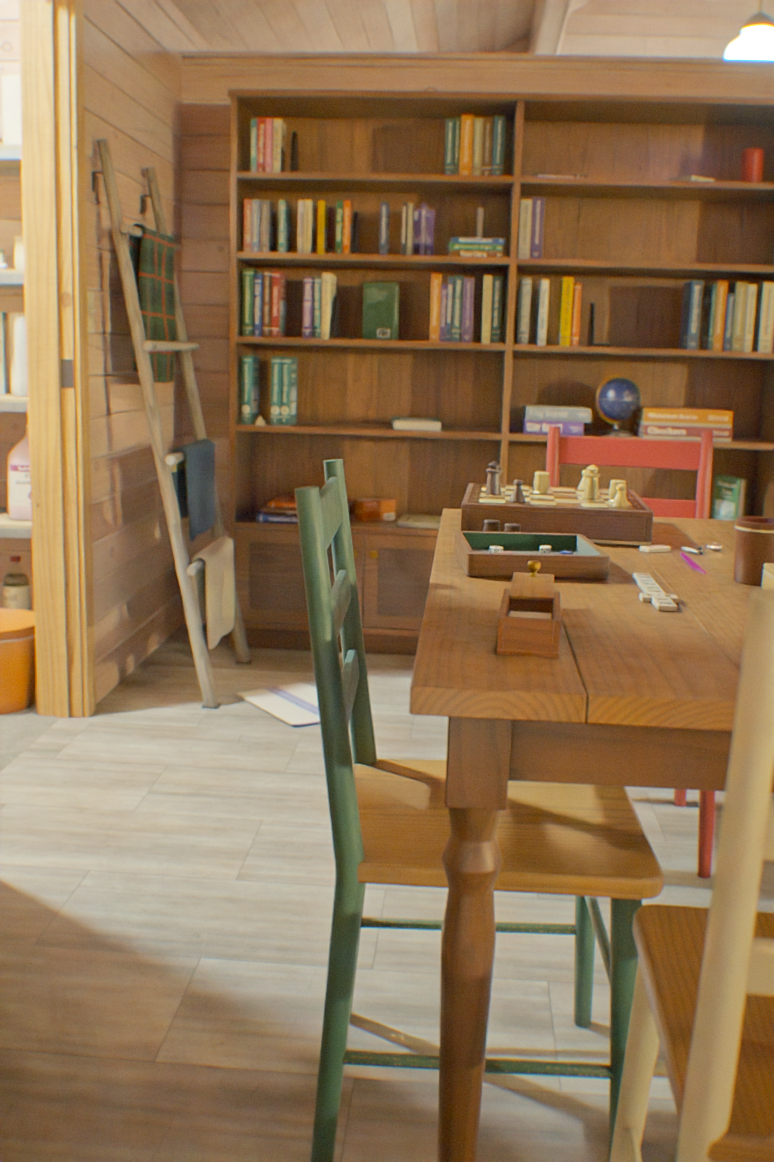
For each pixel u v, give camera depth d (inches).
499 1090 64.46
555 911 85.92
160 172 148.69
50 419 120.57
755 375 158.11
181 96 157.14
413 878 53.75
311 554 50.79
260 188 155.42
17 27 135.61
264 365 163.24
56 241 116.98
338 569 64.87
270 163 147.17
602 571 64.03
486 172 146.12
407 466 164.55
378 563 155.16
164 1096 63.03
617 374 159.59
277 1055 67.16
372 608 156.49
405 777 64.95
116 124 129.63
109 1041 67.95
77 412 120.83
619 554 73.11
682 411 150.29
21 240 135.24
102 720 127.01
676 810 106.04
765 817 31.77
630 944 53.84
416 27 216.11
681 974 44.59
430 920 69.78
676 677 44.84
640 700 42.12
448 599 58.07
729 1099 34.96
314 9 179.44
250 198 155.83
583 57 151.59
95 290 125.96
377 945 80.24
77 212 116.70
